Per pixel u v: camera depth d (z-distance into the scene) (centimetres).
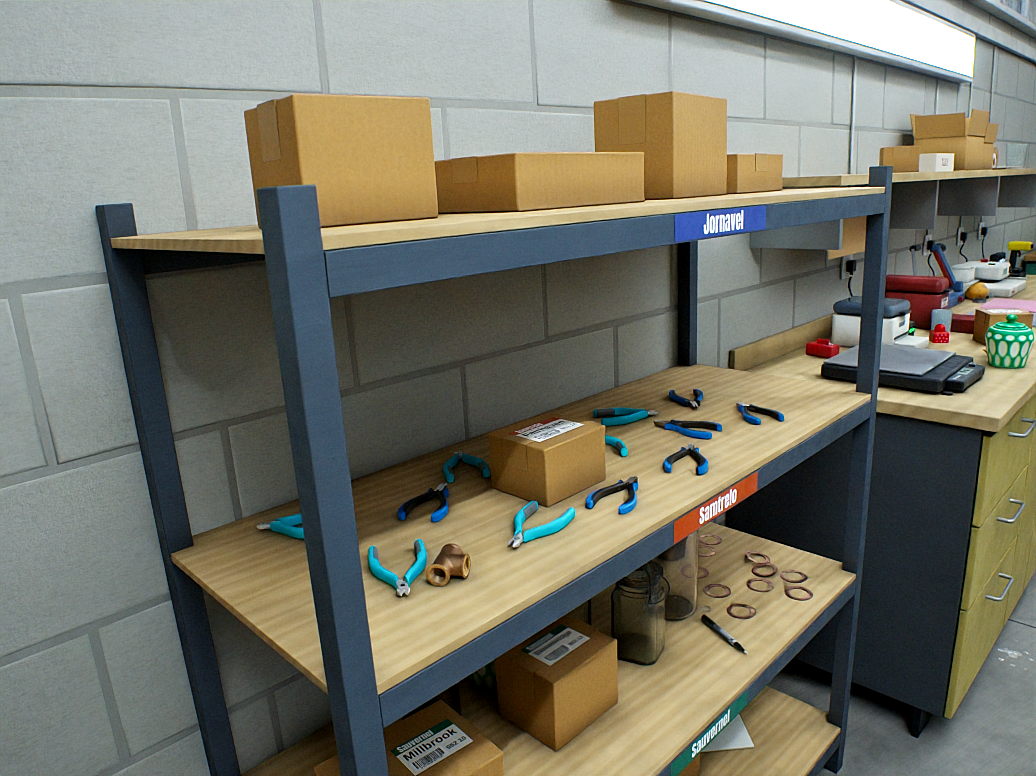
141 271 90.2
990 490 168.2
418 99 78.8
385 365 123.0
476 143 129.5
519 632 82.9
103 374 92.3
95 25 85.3
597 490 108.7
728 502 113.4
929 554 175.1
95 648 96.5
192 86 94.4
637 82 158.2
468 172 93.5
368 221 77.5
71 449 90.8
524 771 112.6
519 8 131.7
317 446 61.0
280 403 110.5
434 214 82.6
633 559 97.1
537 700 116.6
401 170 78.8
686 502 105.8
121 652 99.0
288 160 73.7
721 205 99.7
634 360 172.4
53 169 84.9
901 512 177.9
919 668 182.8
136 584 99.2
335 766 102.0
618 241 84.8
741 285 202.6
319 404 60.5
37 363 86.8
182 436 100.9
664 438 132.6
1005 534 191.5
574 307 154.5
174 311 97.4
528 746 117.8
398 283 64.2
